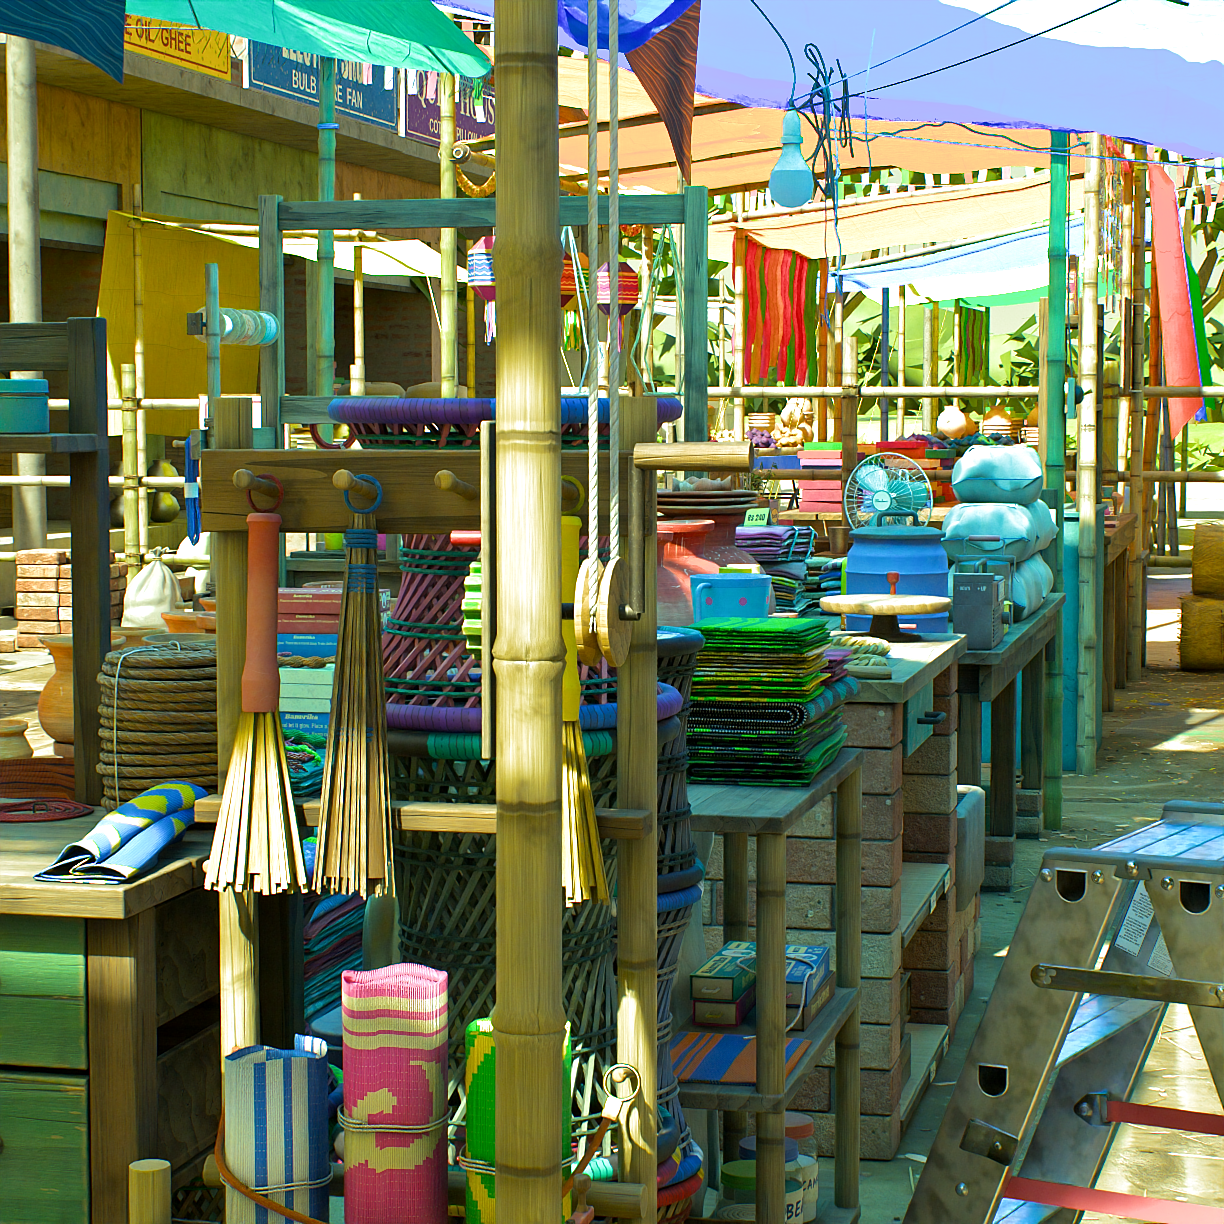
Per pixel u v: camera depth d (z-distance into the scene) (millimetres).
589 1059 2753
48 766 3788
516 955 2211
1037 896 2899
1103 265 10344
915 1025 5210
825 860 4439
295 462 2579
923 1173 2989
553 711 2203
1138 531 12036
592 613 2216
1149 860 2832
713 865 4483
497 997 2234
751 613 4645
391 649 2754
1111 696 10852
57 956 2591
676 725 2781
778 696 3486
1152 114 6018
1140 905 3252
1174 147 6208
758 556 6842
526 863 2203
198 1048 2870
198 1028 3006
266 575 2550
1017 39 5670
